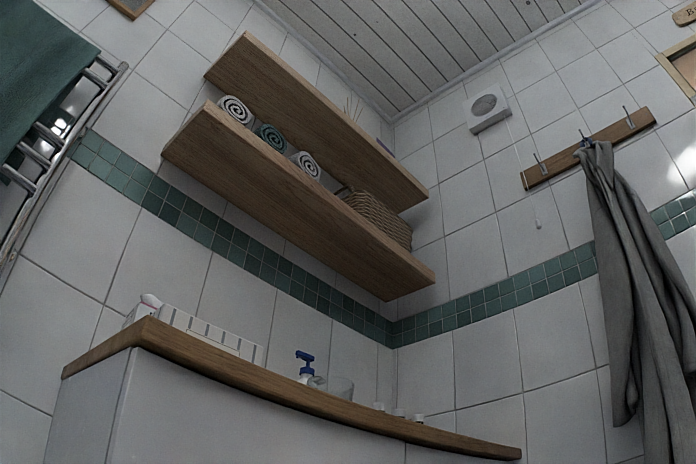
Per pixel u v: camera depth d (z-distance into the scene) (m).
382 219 1.283
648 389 0.633
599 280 0.977
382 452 0.569
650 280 0.763
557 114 1.361
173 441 0.363
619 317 0.754
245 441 0.424
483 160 1.525
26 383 0.549
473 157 1.571
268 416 0.463
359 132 1.372
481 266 1.296
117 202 0.855
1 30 0.607
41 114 0.696
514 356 1.054
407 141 1.932
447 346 1.230
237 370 0.441
